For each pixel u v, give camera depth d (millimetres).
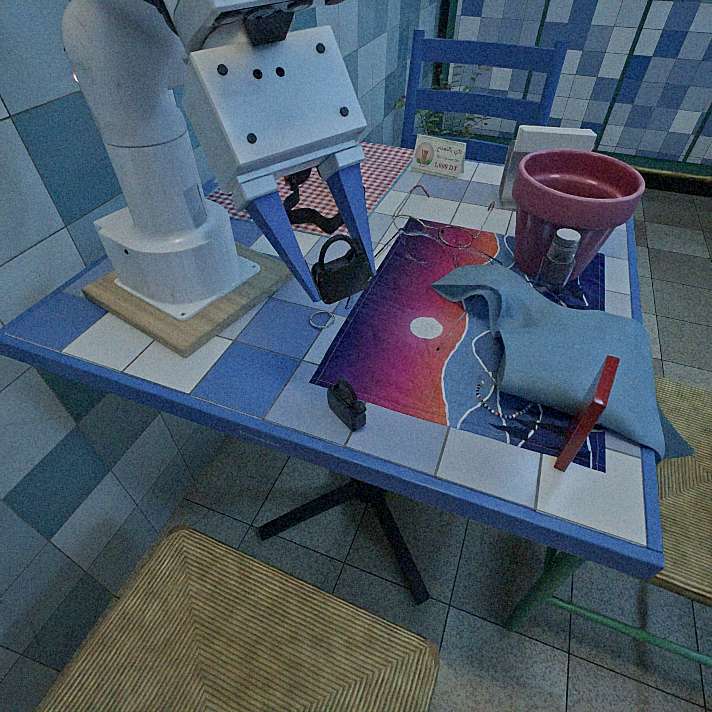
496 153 1233
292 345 505
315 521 1124
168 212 465
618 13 1984
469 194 764
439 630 958
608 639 947
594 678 900
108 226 508
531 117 1152
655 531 358
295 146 292
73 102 628
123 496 944
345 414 415
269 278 567
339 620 570
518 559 1061
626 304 558
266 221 307
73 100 628
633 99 2166
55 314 541
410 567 1018
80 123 646
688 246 2023
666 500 691
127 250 483
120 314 523
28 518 737
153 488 1035
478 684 892
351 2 1330
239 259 587
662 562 341
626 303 559
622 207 489
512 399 448
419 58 1161
